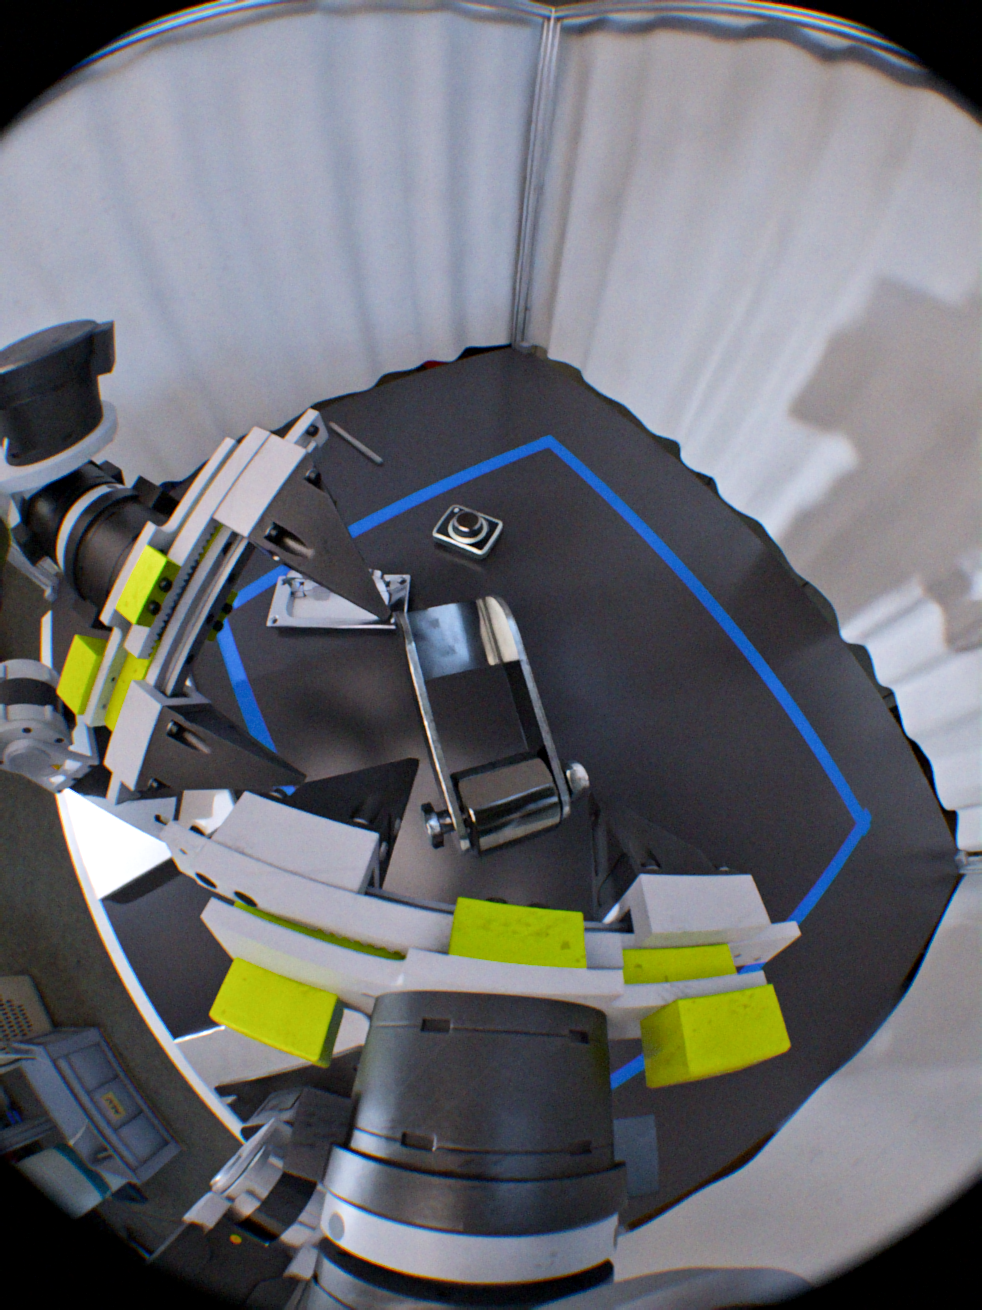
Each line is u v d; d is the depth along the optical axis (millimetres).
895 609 339
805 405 324
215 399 433
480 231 418
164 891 267
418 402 550
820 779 353
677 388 469
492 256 465
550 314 575
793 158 122
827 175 109
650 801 343
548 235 437
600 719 372
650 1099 210
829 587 439
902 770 356
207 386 406
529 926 72
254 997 63
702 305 346
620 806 154
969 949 176
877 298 174
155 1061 512
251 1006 60
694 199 245
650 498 491
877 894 292
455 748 354
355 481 476
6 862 663
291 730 349
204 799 303
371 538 440
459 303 526
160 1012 204
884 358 217
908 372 200
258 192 211
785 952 275
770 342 313
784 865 316
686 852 119
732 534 479
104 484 128
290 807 100
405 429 521
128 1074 428
